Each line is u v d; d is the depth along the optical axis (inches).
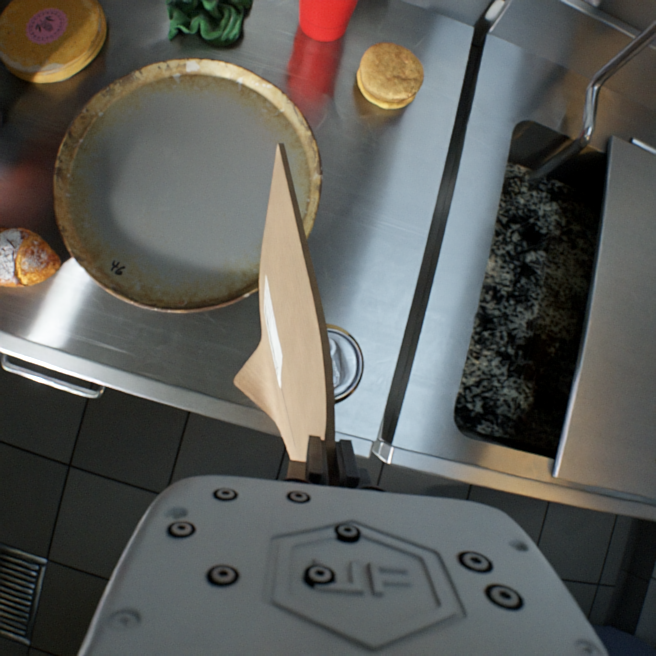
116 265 19.37
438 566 3.77
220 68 20.58
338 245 20.95
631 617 54.29
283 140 20.99
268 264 14.08
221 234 20.16
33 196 19.27
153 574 3.21
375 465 55.48
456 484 56.62
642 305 22.41
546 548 57.38
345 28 21.65
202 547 3.61
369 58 20.77
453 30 23.10
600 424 21.37
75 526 49.87
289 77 21.50
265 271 14.74
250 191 20.53
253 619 2.86
